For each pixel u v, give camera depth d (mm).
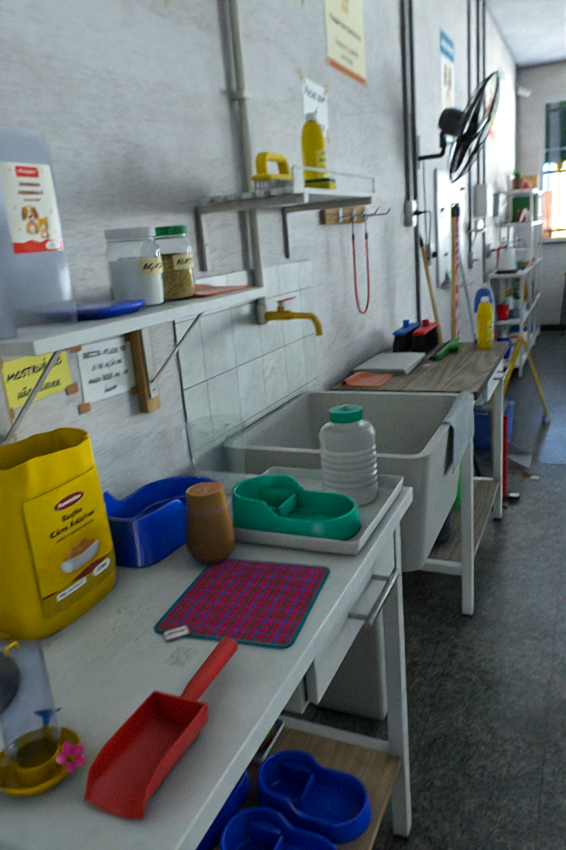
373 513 1194
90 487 948
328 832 1244
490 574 2606
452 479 1797
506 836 1497
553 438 4118
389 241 2927
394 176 2957
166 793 625
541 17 5477
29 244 805
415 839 1509
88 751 686
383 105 2762
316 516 1187
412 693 1980
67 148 1120
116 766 647
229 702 741
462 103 4373
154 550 1076
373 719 1889
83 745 695
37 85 1054
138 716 685
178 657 830
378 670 1827
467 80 4506
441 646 2189
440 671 2067
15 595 866
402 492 1284
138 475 1336
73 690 784
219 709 731
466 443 1824
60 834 590
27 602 870
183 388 1465
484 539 2895
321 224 2184
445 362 2544
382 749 1466
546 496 3281
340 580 980
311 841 1226
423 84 3378
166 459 1424
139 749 672
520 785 1628
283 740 1515
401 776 1457
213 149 1548
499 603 2404
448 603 2432
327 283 2256
